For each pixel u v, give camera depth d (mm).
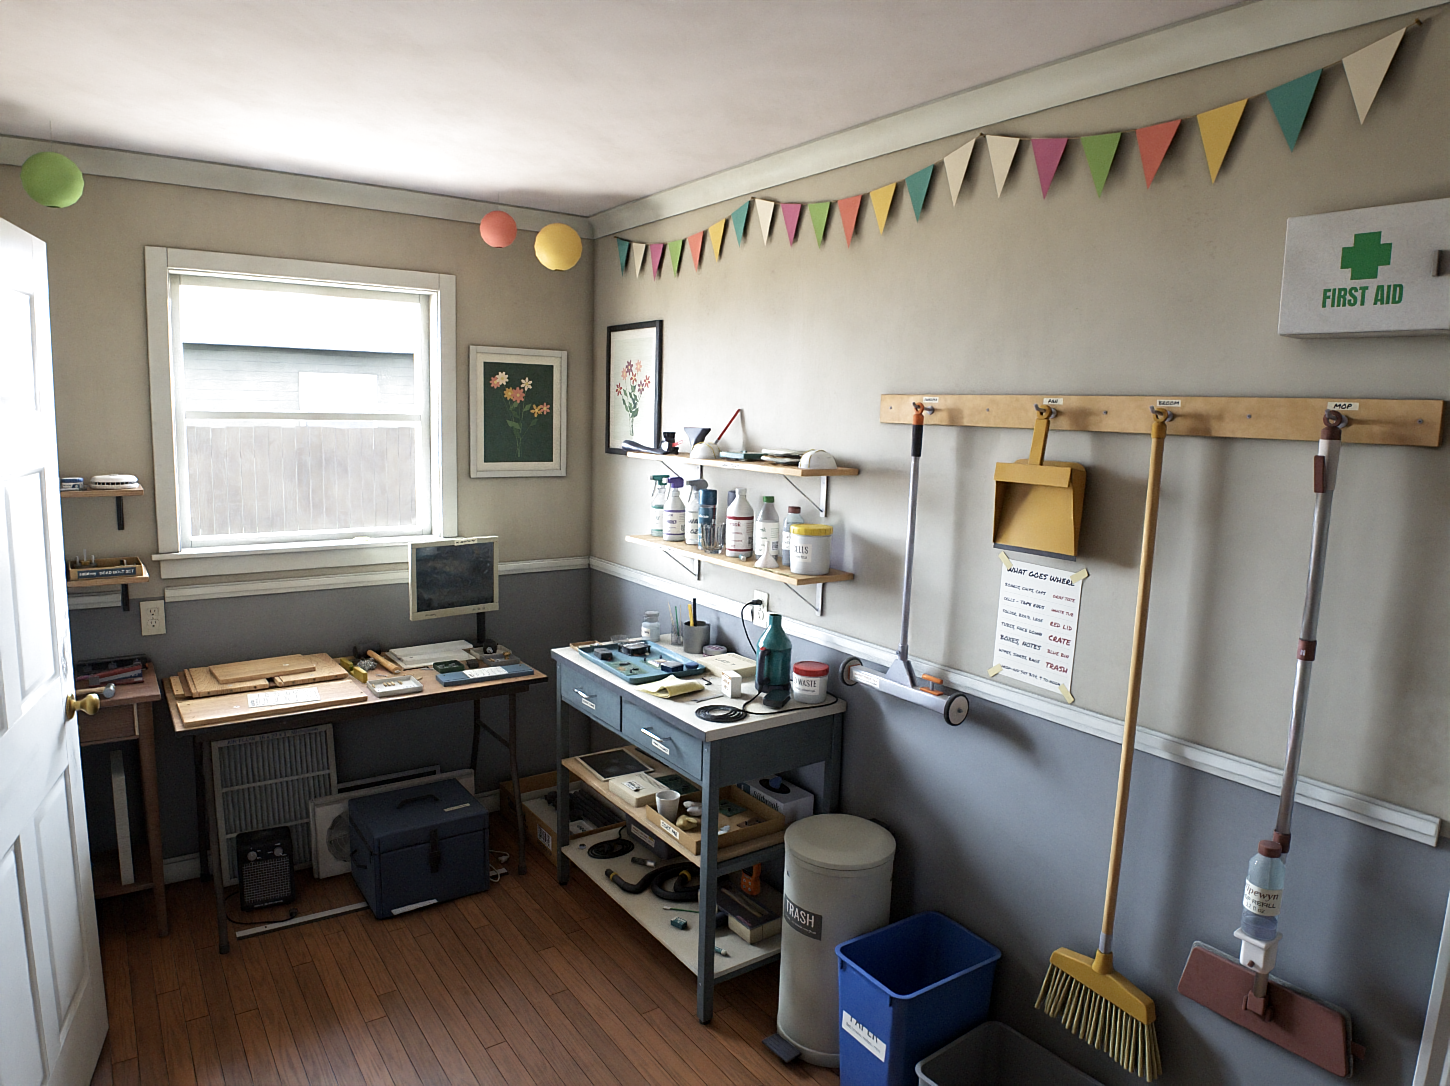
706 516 2937
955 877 2354
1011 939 2215
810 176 2655
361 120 2448
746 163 2797
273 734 3234
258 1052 2318
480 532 3639
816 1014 2336
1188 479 1796
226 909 2984
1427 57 1415
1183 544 1812
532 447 3710
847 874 2268
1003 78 2017
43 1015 1857
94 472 2862
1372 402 1505
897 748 2501
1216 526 1756
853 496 2588
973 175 2179
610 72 2066
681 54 1950
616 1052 2384
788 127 2439
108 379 2851
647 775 2964
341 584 3347
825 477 2667
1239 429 1691
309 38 1885
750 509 2810
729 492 2911
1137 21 1695
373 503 10904
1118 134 1854
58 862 2036
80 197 2741
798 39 1852
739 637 3079
